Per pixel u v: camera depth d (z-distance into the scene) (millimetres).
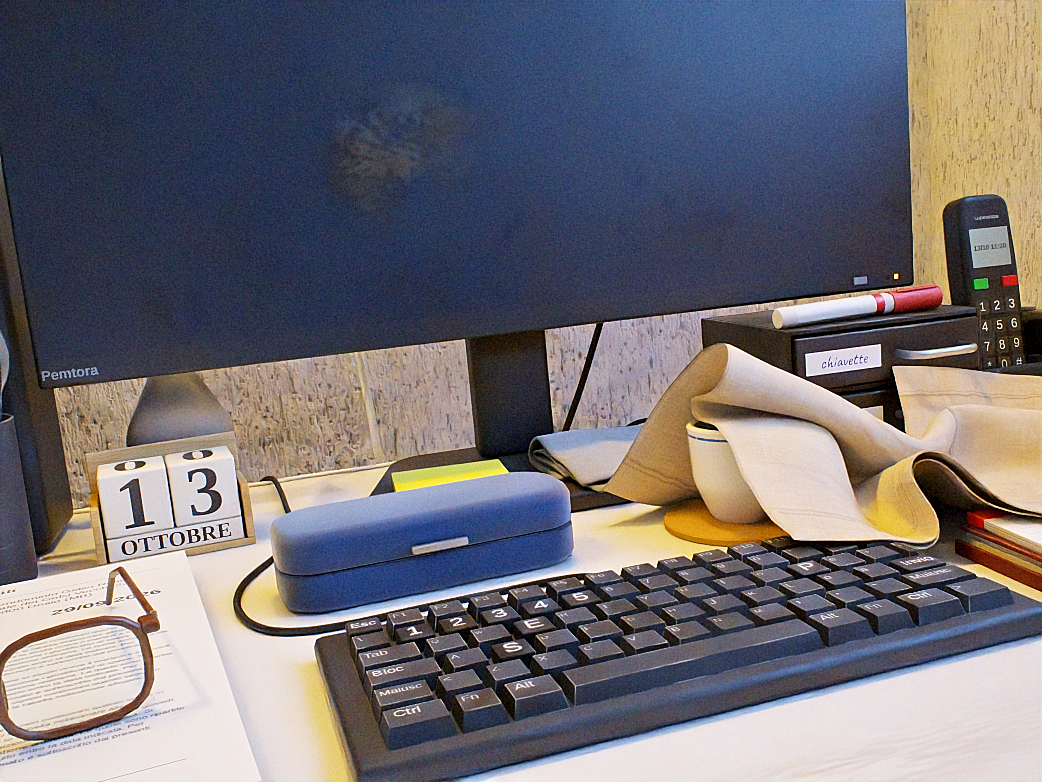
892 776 334
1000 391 766
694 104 745
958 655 415
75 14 631
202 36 652
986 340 808
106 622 385
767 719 378
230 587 582
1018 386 773
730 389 573
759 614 426
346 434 990
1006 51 993
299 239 684
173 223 662
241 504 668
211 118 659
